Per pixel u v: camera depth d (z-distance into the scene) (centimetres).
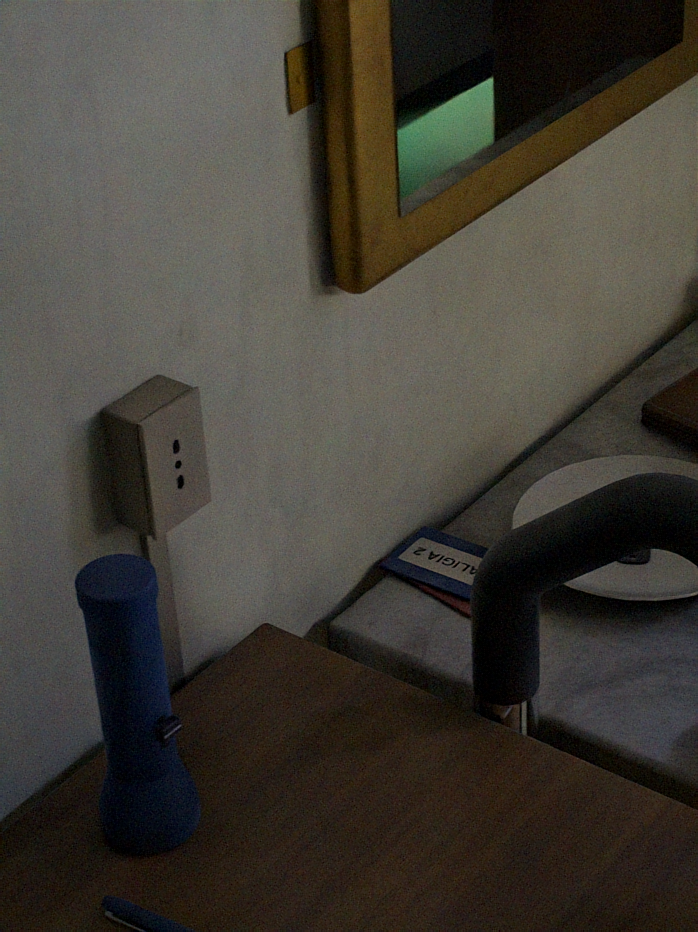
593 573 124.6
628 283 145.5
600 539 93.8
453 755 103.6
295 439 115.5
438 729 105.5
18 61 87.8
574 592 123.8
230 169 102.6
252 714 107.3
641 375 146.7
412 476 128.1
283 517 117.0
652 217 145.4
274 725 106.4
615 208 140.1
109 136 94.2
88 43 91.1
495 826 98.8
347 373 117.9
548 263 134.4
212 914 94.5
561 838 97.9
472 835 98.3
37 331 94.3
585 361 143.7
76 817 100.9
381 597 124.3
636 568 124.8
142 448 99.2
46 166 91.3
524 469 136.4
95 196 94.7
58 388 96.9
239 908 94.8
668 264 150.2
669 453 137.2
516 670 104.0
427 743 104.5
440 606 123.2
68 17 89.5
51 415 97.0
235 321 107.1
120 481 101.8
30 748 103.9
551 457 137.5
